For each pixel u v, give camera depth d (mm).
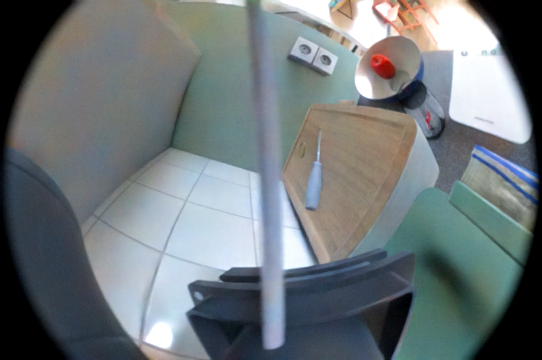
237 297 54
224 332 53
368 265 51
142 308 81
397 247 95
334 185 266
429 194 78
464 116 87
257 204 371
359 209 197
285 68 405
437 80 138
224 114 449
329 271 65
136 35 76
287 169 498
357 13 820
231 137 484
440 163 166
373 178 185
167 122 364
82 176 93
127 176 233
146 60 138
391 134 162
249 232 276
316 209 298
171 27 131
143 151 281
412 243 80
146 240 161
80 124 67
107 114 115
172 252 171
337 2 677
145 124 248
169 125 386
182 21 250
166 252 165
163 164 351
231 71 390
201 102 419
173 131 441
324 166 312
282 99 451
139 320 67
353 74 423
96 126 100
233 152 505
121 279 91
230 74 394
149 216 199
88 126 83
